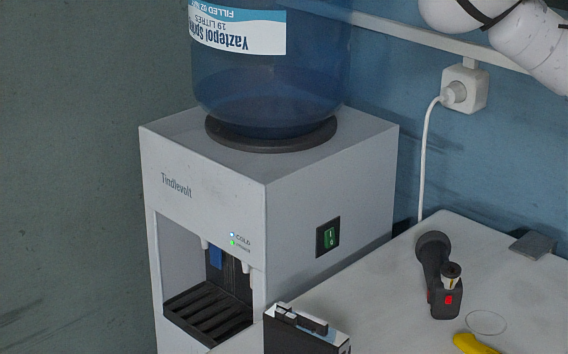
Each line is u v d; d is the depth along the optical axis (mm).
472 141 1438
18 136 1303
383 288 1163
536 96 1322
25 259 1385
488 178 1439
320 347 932
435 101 1322
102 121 1427
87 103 1390
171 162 1319
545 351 1043
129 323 1629
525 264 1236
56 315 1475
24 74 1278
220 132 1317
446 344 1051
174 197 1345
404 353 1031
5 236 1340
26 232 1371
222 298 1539
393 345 1045
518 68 1311
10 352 1417
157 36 1465
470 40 1376
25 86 1286
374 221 1442
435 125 1484
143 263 1609
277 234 1236
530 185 1382
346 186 1340
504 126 1382
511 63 1317
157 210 1395
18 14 1238
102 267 1529
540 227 1394
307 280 1336
